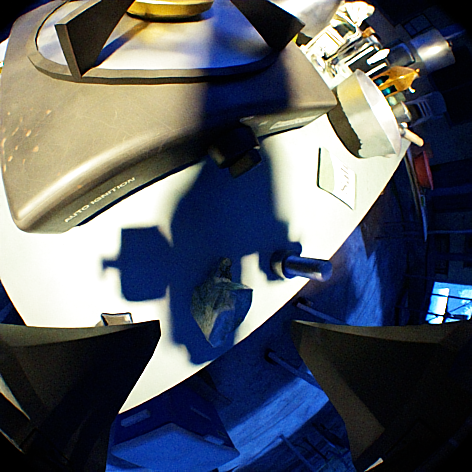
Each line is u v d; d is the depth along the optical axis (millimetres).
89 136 61
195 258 157
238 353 995
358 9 132
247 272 178
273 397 1124
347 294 1460
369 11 127
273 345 1104
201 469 281
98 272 122
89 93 57
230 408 965
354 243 1496
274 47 102
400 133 247
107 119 64
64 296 107
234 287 124
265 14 70
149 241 141
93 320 117
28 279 90
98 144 63
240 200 176
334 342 52
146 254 140
